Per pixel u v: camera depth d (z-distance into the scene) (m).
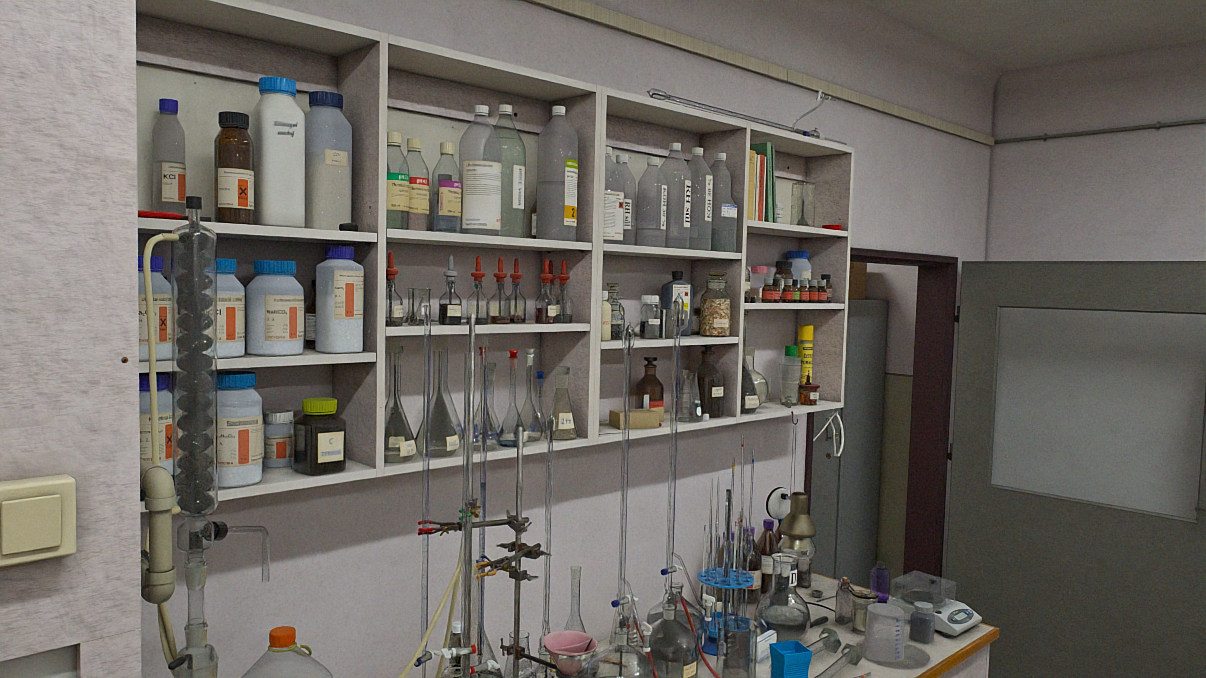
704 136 2.653
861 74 3.328
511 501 2.270
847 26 3.229
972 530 3.924
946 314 3.999
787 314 3.088
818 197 3.042
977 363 3.887
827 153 2.973
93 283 0.907
